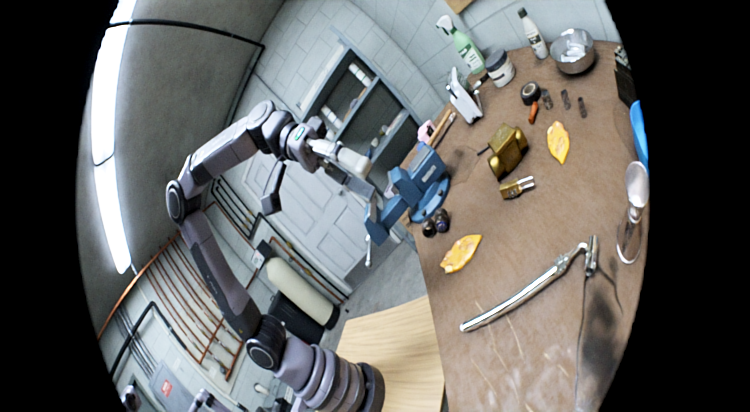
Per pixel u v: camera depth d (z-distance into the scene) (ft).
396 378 1.388
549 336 0.320
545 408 0.171
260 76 5.971
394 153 6.677
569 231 0.409
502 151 0.872
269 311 7.643
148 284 3.460
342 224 7.711
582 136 0.418
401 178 1.525
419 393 1.105
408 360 1.429
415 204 1.586
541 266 0.497
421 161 1.508
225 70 4.698
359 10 5.110
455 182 1.452
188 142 4.623
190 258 6.215
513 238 0.713
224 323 6.082
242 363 5.660
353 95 6.134
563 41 0.539
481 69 2.046
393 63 5.683
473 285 0.808
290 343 1.335
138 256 2.977
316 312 7.917
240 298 1.138
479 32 1.876
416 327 1.615
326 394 1.139
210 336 5.136
